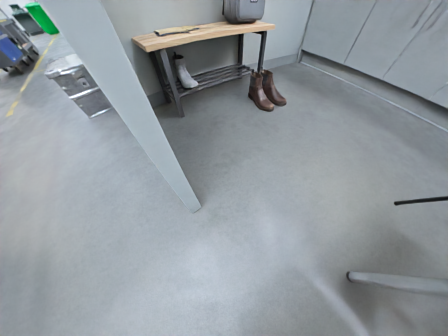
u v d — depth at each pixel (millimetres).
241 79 1309
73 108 1123
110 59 144
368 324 392
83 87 877
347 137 876
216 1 801
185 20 789
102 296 440
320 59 1436
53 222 578
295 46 1452
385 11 862
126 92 178
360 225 571
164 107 1058
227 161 763
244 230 576
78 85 853
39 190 671
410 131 931
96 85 920
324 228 571
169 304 436
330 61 1371
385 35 928
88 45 126
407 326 382
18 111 1147
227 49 1078
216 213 615
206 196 658
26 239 534
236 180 702
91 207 622
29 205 622
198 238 559
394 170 731
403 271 467
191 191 477
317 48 1351
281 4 1033
